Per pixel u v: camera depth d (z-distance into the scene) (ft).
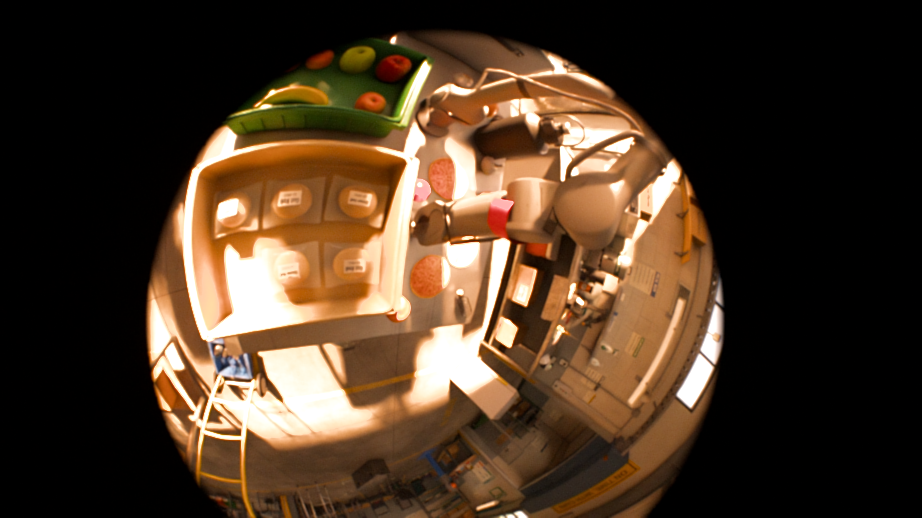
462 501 12.182
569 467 5.117
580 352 5.736
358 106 0.444
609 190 0.221
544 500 5.168
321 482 6.293
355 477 7.291
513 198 0.500
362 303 1.104
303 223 0.764
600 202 0.257
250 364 2.550
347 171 0.752
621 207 0.226
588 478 3.614
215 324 0.471
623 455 2.698
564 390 6.130
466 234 0.816
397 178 0.832
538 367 5.939
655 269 2.575
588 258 5.006
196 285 0.281
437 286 1.629
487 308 7.205
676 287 1.807
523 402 16.103
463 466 12.022
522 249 5.854
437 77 0.501
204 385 1.604
